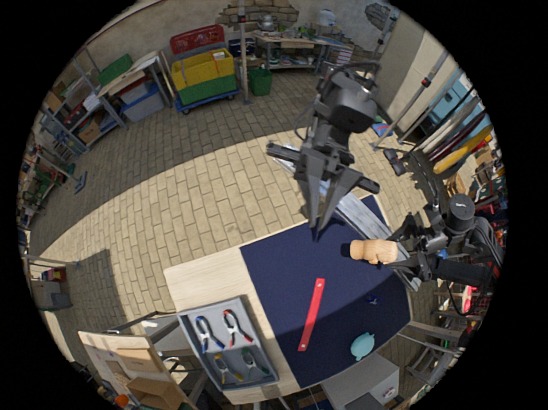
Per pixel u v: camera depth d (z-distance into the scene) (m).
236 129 1.457
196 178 1.303
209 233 1.179
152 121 1.534
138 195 1.256
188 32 0.991
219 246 1.153
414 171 1.405
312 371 0.349
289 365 0.360
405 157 1.389
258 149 1.389
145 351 0.293
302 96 1.646
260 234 1.183
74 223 1.147
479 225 0.101
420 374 0.449
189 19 0.835
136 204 1.231
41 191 0.983
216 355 0.346
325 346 0.379
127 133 1.500
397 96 1.187
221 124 1.478
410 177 1.374
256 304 0.425
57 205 1.206
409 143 1.542
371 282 0.438
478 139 0.321
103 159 1.398
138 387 0.194
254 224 1.203
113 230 1.154
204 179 1.301
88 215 1.185
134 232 1.160
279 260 0.461
